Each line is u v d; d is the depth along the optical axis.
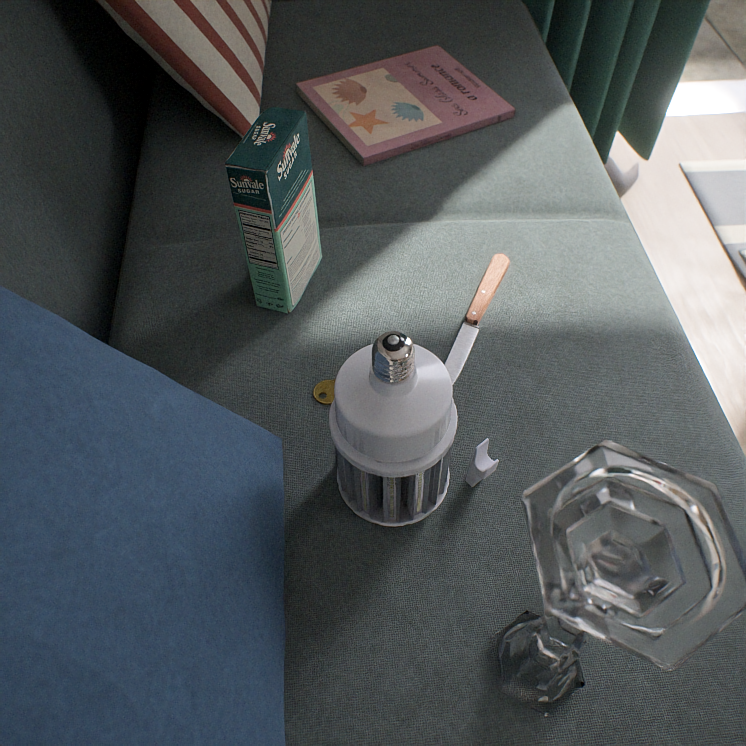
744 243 1.420
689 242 1.430
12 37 0.686
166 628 0.357
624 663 0.501
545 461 0.601
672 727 0.477
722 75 1.823
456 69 0.968
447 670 0.493
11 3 0.695
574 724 0.474
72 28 0.838
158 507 0.387
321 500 0.575
